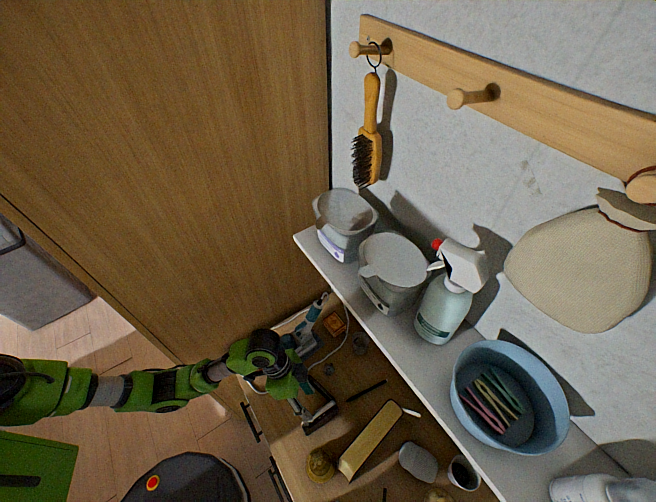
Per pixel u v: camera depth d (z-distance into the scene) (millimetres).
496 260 485
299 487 831
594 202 337
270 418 936
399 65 456
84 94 438
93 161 495
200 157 590
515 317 503
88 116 456
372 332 599
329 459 820
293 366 738
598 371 423
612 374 409
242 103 568
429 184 537
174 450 1585
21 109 415
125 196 558
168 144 542
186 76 491
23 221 498
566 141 319
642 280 293
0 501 488
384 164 618
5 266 1692
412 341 586
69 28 393
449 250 429
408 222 636
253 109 587
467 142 436
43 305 1943
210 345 1017
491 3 337
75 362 1881
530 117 338
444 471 848
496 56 355
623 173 293
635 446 432
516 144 379
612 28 272
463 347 577
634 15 260
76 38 401
